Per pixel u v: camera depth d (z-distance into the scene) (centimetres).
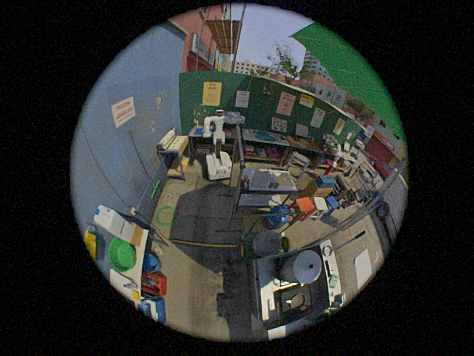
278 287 71.2
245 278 123.0
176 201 200.7
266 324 36.5
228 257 145.6
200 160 297.2
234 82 215.5
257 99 247.6
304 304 47.3
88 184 39.9
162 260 117.7
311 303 45.7
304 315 34.3
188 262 128.0
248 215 204.0
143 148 136.7
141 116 114.9
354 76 31.1
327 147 320.8
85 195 34.6
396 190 132.6
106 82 31.3
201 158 303.7
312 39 18.6
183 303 75.2
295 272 59.6
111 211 50.5
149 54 67.2
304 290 60.3
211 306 81.8
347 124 277.0
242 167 77.6
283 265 78.5
